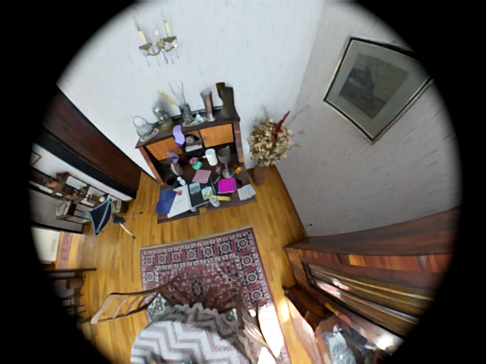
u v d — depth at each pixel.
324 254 0.608
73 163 0.683
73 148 0.663
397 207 0.399
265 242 1.549
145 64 0.438
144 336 0.410
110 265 1.182
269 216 1.732
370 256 0.303
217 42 0.476
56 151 0.465
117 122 0.671
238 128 0.942
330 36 0.380
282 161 1.826
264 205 1.816
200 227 1.631
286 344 0.849
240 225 1.663
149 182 1.996
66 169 0.656
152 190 1.910
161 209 0.938
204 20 0.335
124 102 0.576
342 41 0.342
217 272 1.338
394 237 0.299
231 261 1.416
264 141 0.982
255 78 0.778
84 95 0.351
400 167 0.357
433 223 0.170
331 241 0.772
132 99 0.591
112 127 0.678
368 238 0.456
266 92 0.918
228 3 0.271
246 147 1.579
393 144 0.366
